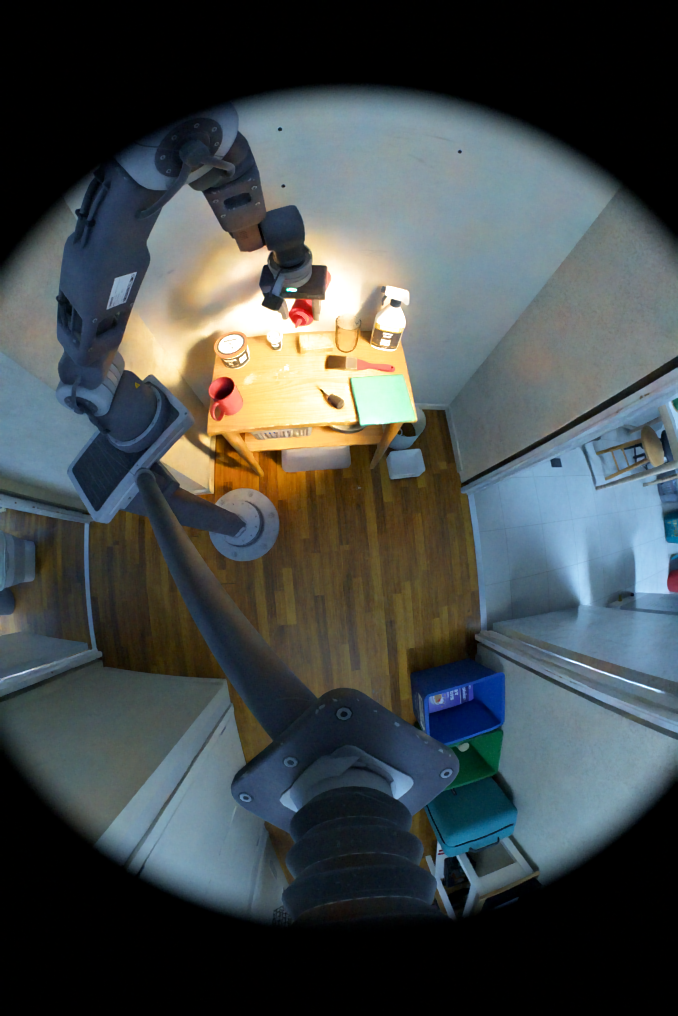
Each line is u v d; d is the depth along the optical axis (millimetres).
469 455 1361
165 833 370
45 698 638
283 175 339
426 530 1422
